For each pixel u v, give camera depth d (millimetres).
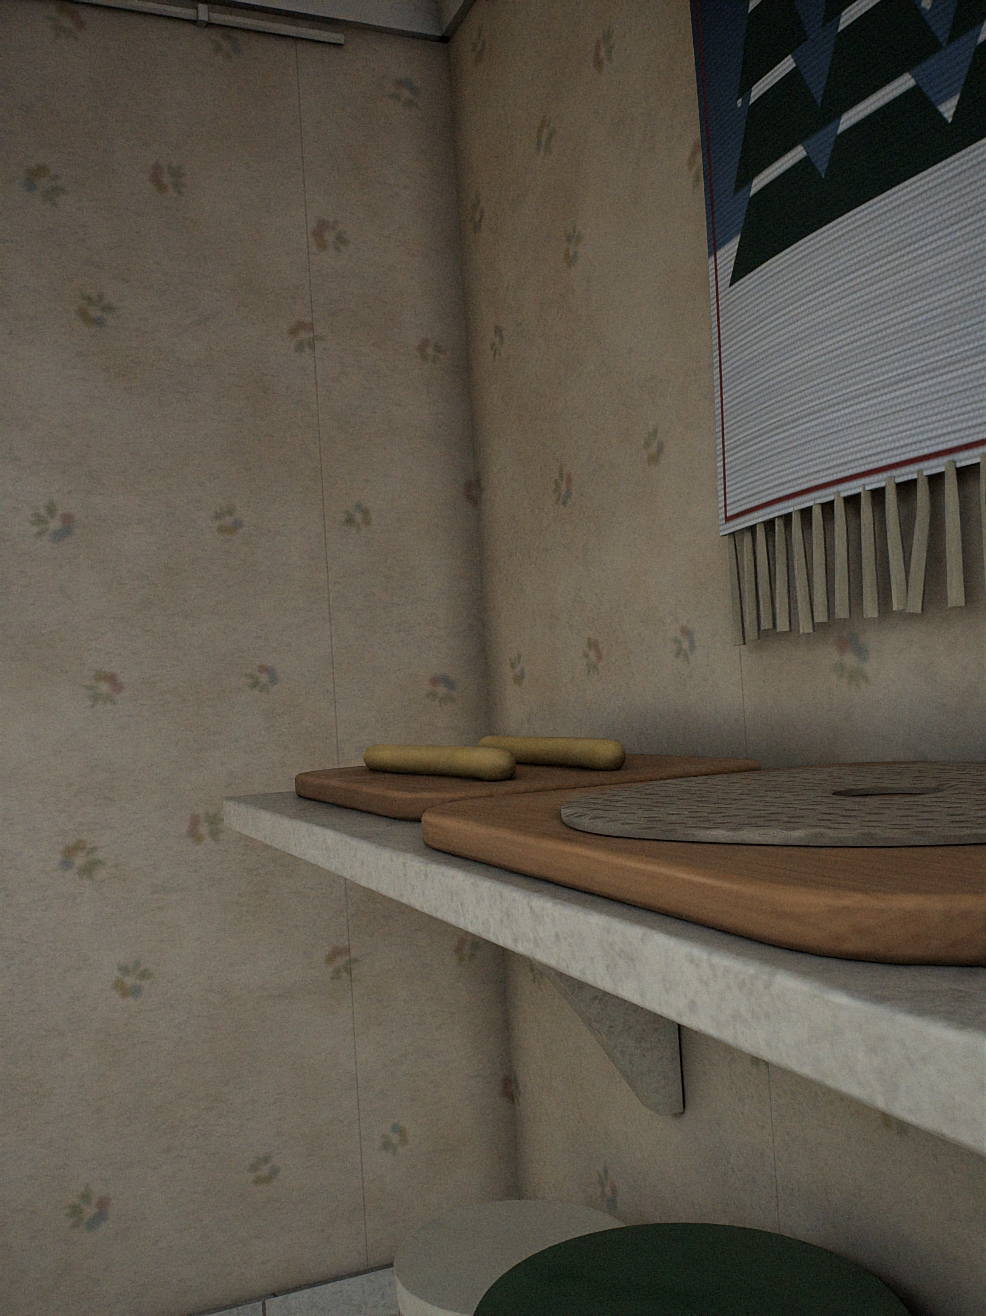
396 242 1049
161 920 945
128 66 967
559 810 426
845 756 622
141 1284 927
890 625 586
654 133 764
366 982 1007
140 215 965
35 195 934
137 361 958
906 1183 595
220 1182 954
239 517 984
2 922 901
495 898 361
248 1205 961
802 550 615
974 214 509
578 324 871
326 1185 986
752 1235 629
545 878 353
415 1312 687
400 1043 1017
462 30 1044
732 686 713
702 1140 768
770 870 266
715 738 732
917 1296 592
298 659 998
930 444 536
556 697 934
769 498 636
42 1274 901
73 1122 914
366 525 1026
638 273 790
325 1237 984
